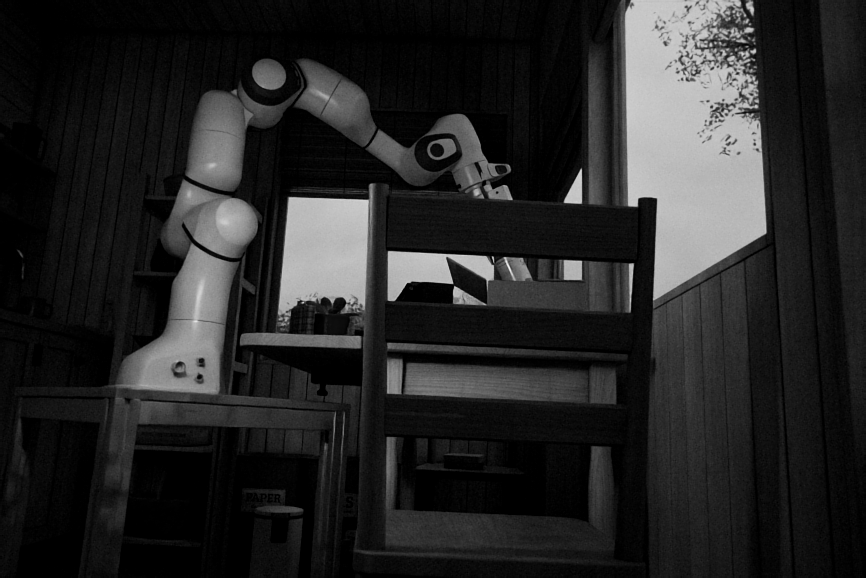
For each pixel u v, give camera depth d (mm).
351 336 1256
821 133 724
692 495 1060
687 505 1080
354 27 3331
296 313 1562
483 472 2178
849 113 715
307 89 1455
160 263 2939
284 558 2305
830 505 682
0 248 2904
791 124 792
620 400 1522
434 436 793
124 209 3255
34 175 3238
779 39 830
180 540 2665
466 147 1561
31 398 1207
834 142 709
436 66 3367
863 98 718
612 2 1858
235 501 2657
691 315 1096
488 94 3329
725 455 941
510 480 2161
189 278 1294
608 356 1235
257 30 3396
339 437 1324
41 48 3407
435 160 1519
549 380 1279
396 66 3372
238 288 2842
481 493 2945
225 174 1362
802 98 769
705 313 1036
